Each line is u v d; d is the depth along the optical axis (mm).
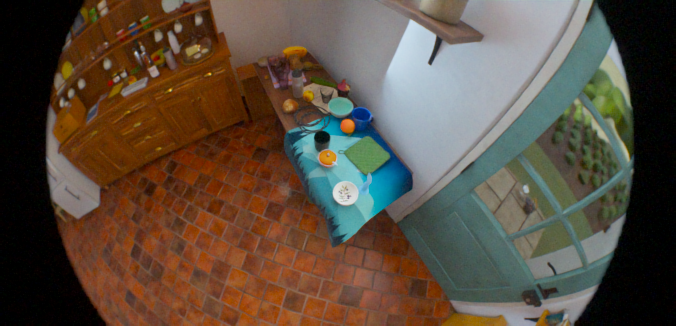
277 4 1780
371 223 1699
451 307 1290
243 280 1316
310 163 1064
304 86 1415
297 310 1244
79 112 880
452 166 934
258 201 1709
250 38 1919
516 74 507
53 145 638
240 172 1850
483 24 532
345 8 1138
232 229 1536
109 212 1325
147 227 1376
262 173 1867
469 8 545
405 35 860
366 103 1399
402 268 1491
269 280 1351
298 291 1334
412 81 953
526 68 467
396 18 855
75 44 629
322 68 1558
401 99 1078
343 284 1398
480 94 664
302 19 1722
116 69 1177
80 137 904
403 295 1365
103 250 1077
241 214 1622
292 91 1379
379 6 904
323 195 977
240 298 1231
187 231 1450
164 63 1344
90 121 932
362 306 1301
